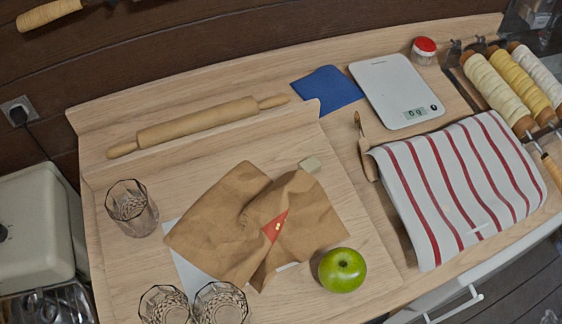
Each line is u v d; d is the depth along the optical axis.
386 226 0.715
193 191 0.724
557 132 0.788
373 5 0.869
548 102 0.797
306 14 0.824
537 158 0.818
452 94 0.925
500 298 1.453
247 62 0.850
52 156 0.855
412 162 0.730
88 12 0.611
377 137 0.836
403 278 0.654
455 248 0.616
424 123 0.865
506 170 0.726
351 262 0.580
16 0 0.514
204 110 0.794
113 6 0.626
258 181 0.731
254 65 0.865
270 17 0.796
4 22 0.532
